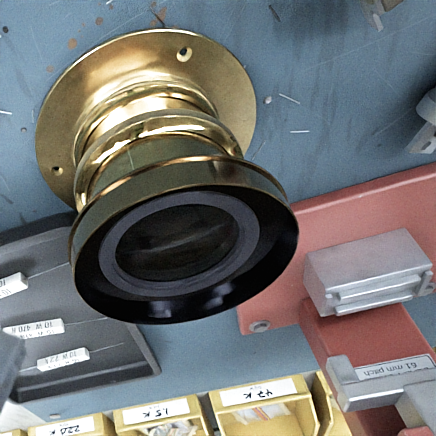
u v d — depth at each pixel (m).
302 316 0.345
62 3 0.165
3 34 0.172
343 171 0.246
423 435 0.212
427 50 0.191
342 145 0.230
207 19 0.173
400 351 0.292
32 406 0.519
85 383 0.441
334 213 0.259
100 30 0.174
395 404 0.250
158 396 0.523
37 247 0.275
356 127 0.222
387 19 0.178
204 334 0.398
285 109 0.210
